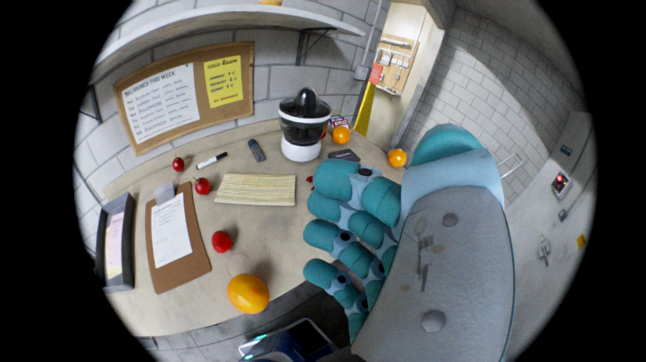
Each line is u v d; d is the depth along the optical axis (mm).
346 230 98
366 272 73
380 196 59
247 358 160
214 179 390
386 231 68
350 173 70
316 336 512
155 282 98
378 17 532
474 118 1249
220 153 476
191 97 310
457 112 1402
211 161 424
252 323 554
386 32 1602
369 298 60
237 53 333
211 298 164
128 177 187
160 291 92
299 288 864
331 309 783
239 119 517
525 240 476
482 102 1095
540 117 481
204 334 301
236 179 407
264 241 310
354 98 890
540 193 504
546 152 493
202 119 387
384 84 2047
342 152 612
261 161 499
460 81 1213
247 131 559
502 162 1018
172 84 229
